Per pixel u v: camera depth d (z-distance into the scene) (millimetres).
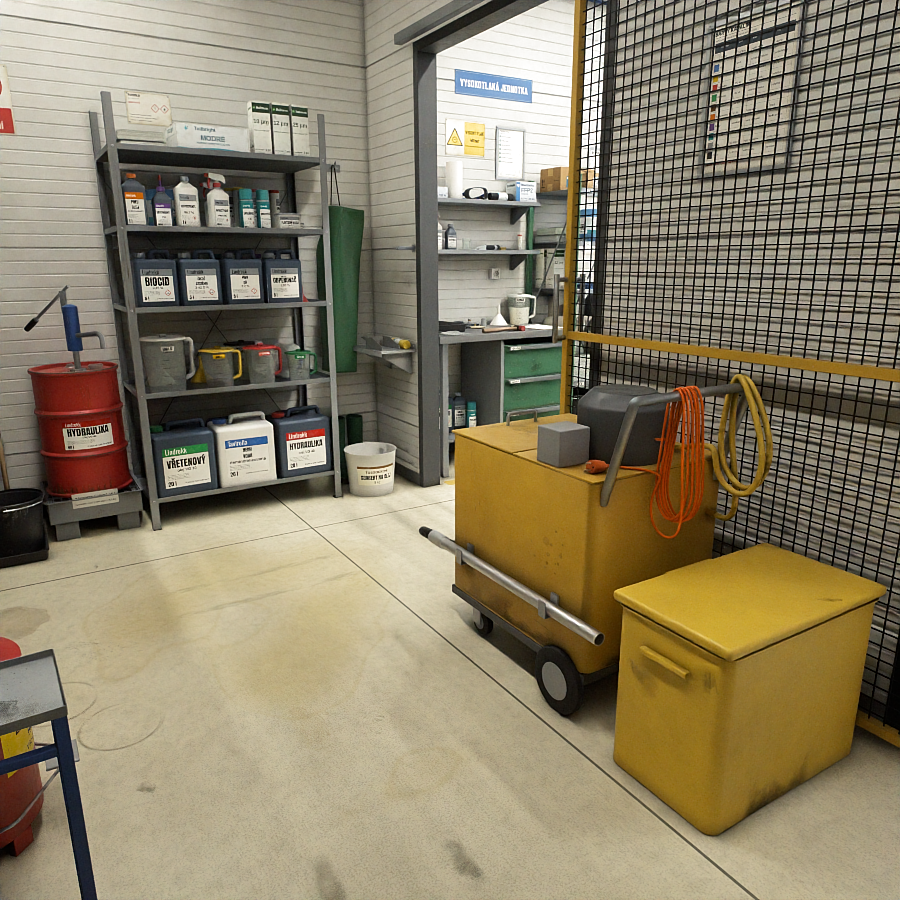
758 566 1906
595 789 1791
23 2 3227
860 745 1949
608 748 1942
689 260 2265
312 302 3700
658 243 2359
